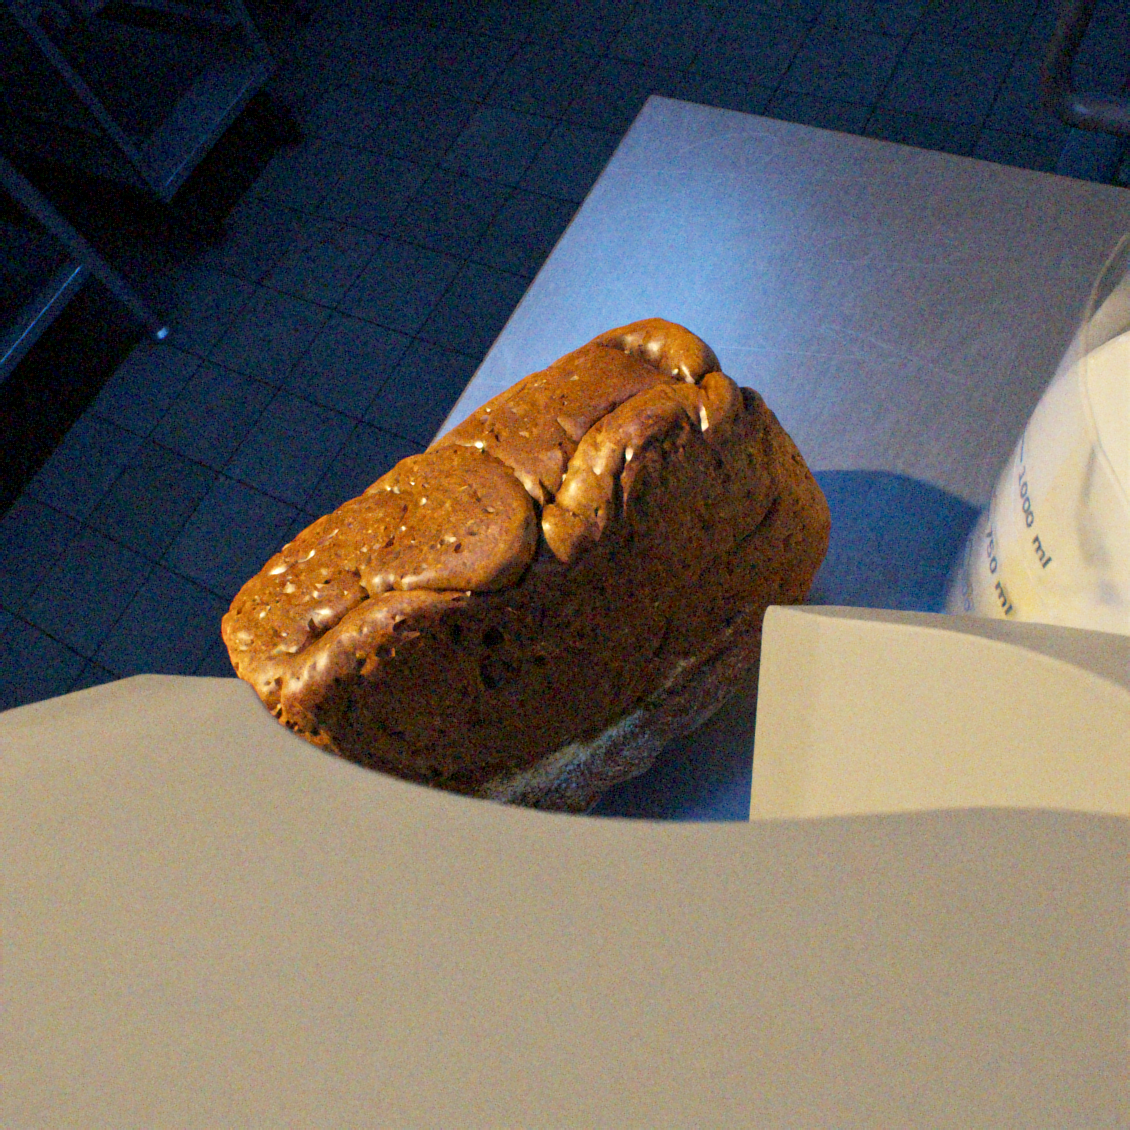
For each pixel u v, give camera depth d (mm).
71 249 1405
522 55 1775
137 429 1562
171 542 1445
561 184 1605
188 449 1520
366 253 1630
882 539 281
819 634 97
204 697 68
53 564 1475
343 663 179
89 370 1647
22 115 1575
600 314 340
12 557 1498
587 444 196
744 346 321
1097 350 180
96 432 1579
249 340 1597
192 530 1447
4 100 1594
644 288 341
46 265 1452
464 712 196
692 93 1636
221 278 1679
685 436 195
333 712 180
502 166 1654
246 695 66
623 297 341
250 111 1747
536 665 200
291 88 1878
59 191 1889
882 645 87
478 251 1576
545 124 1679
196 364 1599
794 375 312
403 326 1538
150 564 1435
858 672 91
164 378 1600
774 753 116
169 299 1683
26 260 1467
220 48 1692
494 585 186
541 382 224
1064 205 319
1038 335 300
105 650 1384
